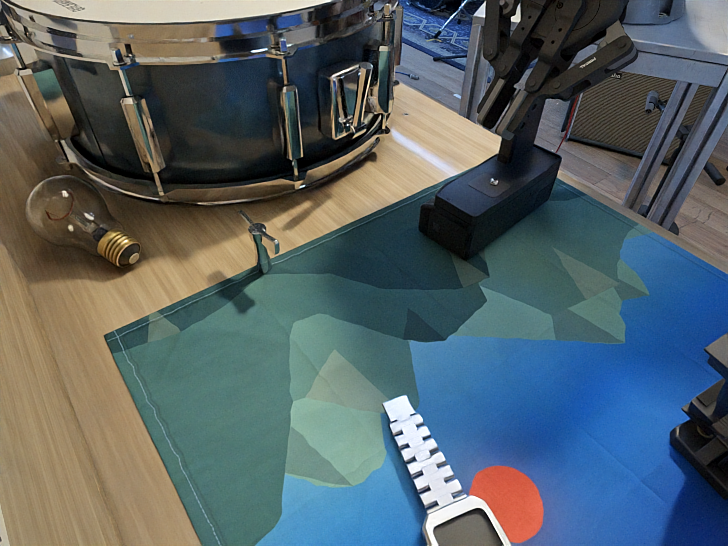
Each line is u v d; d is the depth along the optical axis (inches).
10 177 19.75
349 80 17.04
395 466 11.50
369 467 11.48
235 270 16.11
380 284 15.68
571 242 17.24
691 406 11.65
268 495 11.00
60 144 18.43
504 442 11.95
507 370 13.42
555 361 13.66
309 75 16.81
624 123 85.52
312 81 17.02
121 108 16.33
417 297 15.28
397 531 10.49
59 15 15.74
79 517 8.06
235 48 14.70
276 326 14.43
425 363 13.56
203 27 14.25
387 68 18.47
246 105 16.40
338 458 11.62
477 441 11.97
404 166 20.60
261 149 17.66
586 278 15.96
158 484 11.17
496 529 10.04
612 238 17.42
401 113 23.92
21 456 6.81
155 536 10.39
